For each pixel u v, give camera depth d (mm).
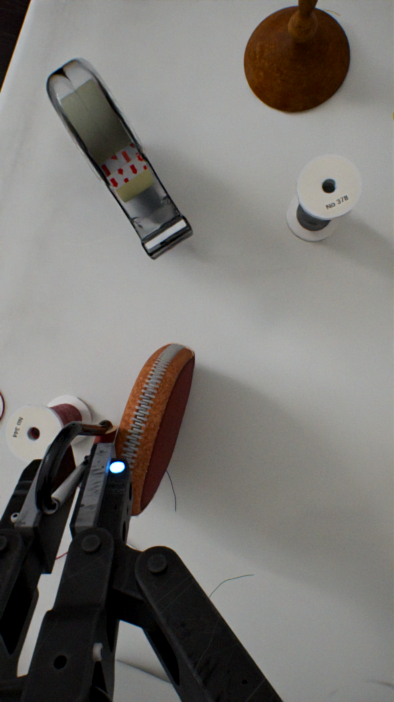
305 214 230
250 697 88
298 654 257
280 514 257
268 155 256
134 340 265
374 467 252
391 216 250
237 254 258
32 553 125
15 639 116
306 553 256
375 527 252
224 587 261
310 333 255
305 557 256
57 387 270
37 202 270
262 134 256
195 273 261
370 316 251
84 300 268
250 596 259
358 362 252
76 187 268
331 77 246
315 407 255
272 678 259
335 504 254
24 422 224
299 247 255
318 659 256
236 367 259
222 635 98
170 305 263
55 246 269
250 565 259
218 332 260
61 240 269
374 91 250
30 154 270
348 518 254
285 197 255
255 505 259
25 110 270
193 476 262
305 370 255
